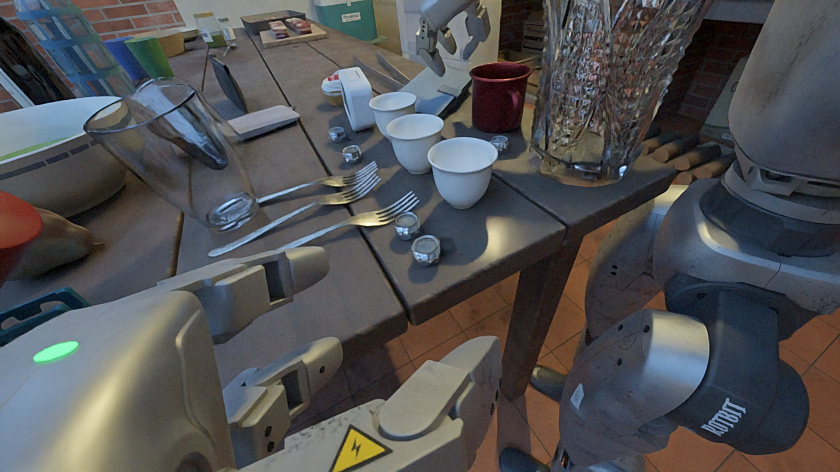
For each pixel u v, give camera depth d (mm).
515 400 853
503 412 834
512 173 371
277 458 62
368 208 341
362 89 455
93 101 440
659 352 256
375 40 2773
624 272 467
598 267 502
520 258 282
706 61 1893
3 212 184
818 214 221
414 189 363
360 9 2588
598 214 311
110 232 347
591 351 349
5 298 282
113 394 53
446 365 88
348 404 881
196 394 74
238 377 144
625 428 304
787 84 184
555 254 440
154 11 2251
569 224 299
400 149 353
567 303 1071
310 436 67
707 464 719
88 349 60
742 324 248
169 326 72
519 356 674
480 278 267
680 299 296
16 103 2179
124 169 395
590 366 333
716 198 277
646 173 349
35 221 193
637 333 285
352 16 2588
